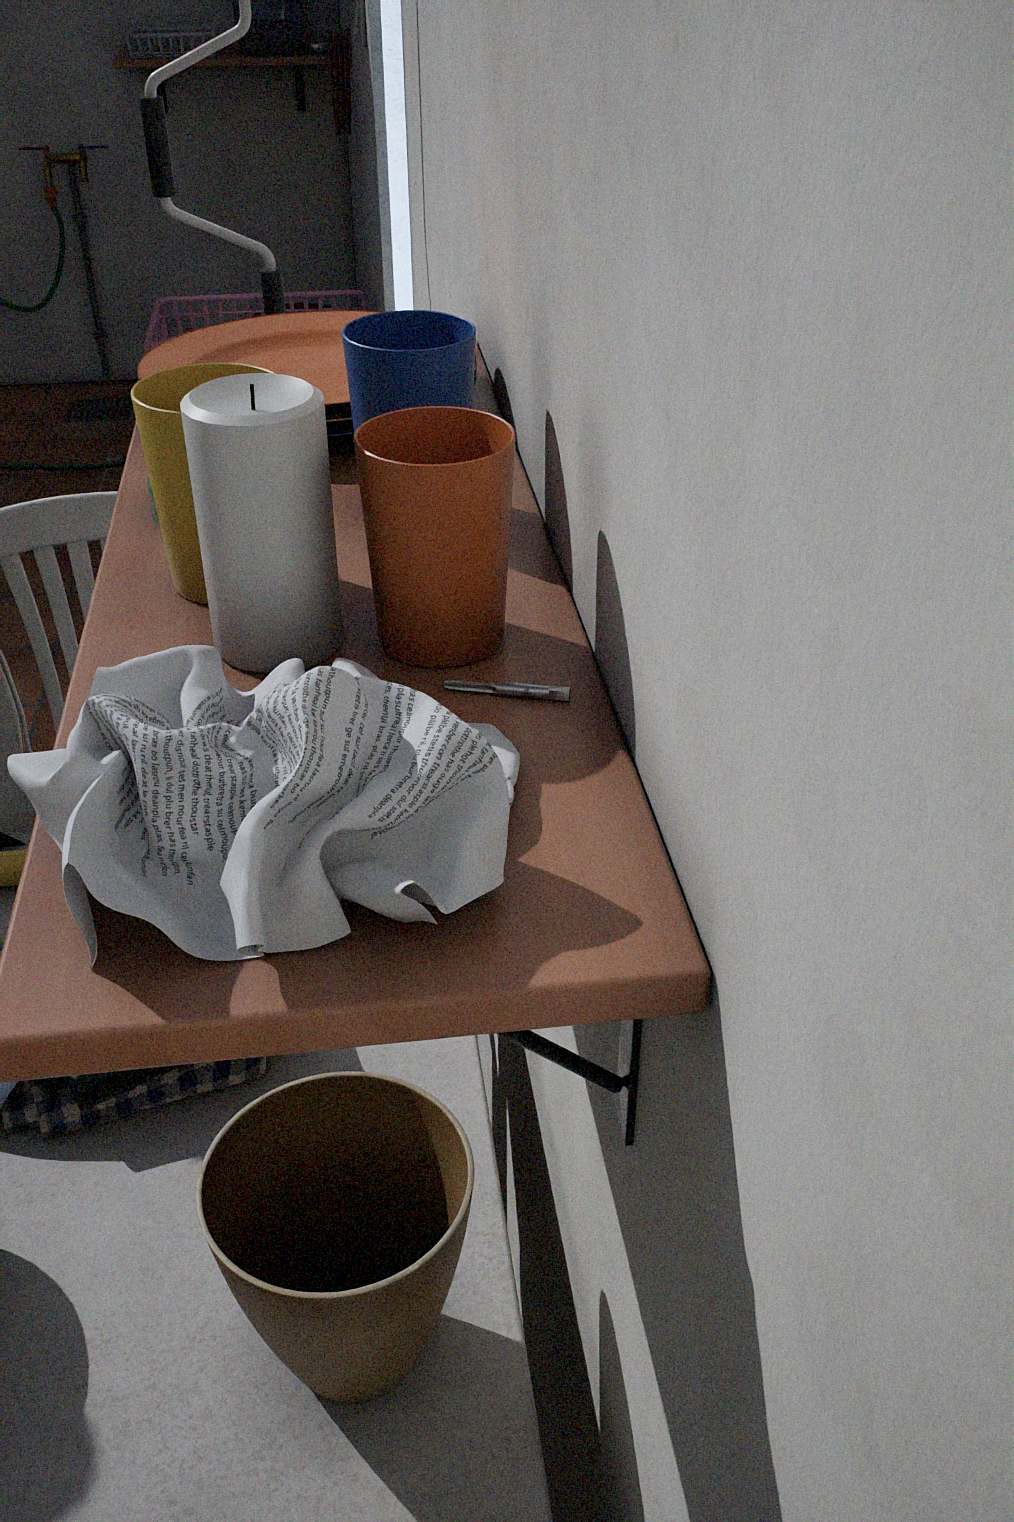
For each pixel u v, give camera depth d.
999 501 0.236
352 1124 0.809
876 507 0.290
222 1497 0.749
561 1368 0.999
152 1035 0.437
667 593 0.484
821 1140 0.360
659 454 0.480
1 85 3.904
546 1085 0.956
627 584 0.551
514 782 0.534
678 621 0.471
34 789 0.482
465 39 0.954
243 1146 0.775
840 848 0.328
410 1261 0.830
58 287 4.230
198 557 0.654
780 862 0.376
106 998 0.446
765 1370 0.434
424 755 0.468
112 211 4.129
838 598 0.316
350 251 4.286
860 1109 0.328
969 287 0.241
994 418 0.235
